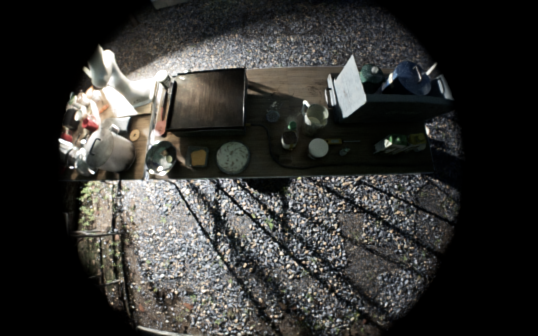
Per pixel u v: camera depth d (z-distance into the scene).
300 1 2.307
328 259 1.602
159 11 2.501
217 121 1.011
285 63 2.069
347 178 1.748
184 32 2.318
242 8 2.339
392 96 0.690
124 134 1.183
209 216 1.762
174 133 1.063
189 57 2.194
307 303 1.537
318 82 1.157
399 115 0.867
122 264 1.687
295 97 1.145
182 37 2.295
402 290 1.477
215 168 1.082
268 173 1.053
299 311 1.523
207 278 1.642
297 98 1.142
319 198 1.722
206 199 1.797
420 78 0.793
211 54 2.184
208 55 2.186
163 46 2.291
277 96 1.155
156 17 2.469
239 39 2.201
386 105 0.731
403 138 0.847
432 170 0.985
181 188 1.833
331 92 1.094
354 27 2.142
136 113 1.189
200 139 1.129
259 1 2.346
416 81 0.826
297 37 2.149
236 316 1.550
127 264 1.707
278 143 1.088
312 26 2.173
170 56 2.237
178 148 1.127
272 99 1.153
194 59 2.193
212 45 2.210
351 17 2.178
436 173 1.684
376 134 1.057
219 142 1.116
